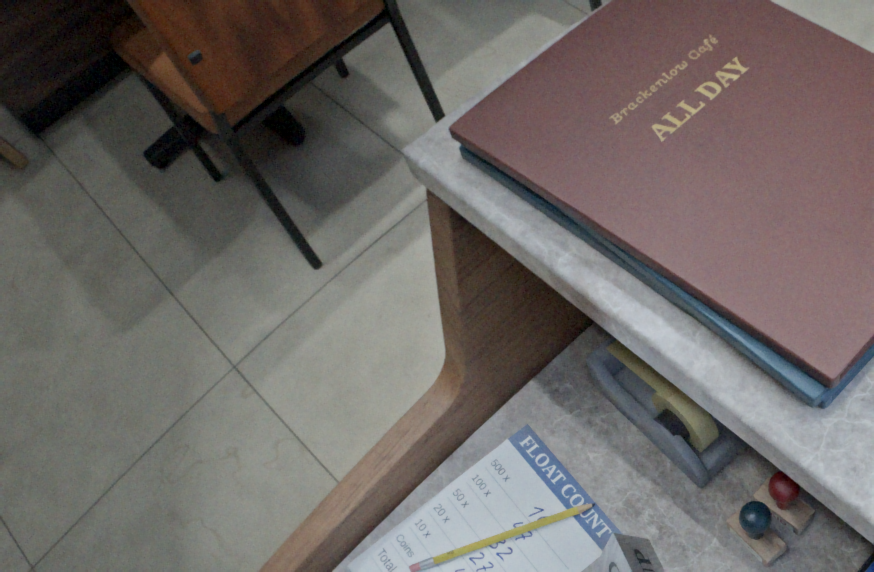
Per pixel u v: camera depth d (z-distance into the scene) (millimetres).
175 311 1792
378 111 2006
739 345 508
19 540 1586
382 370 1743
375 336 1772
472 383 787
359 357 1753
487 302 731
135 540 1596
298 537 747
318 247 1854
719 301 502
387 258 1844
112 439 1675
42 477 1639
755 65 572
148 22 1192
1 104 2045
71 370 1735
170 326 1777
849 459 505
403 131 1981
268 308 1795
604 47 577
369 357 1753
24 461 1651
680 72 568
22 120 1946
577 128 548
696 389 528
